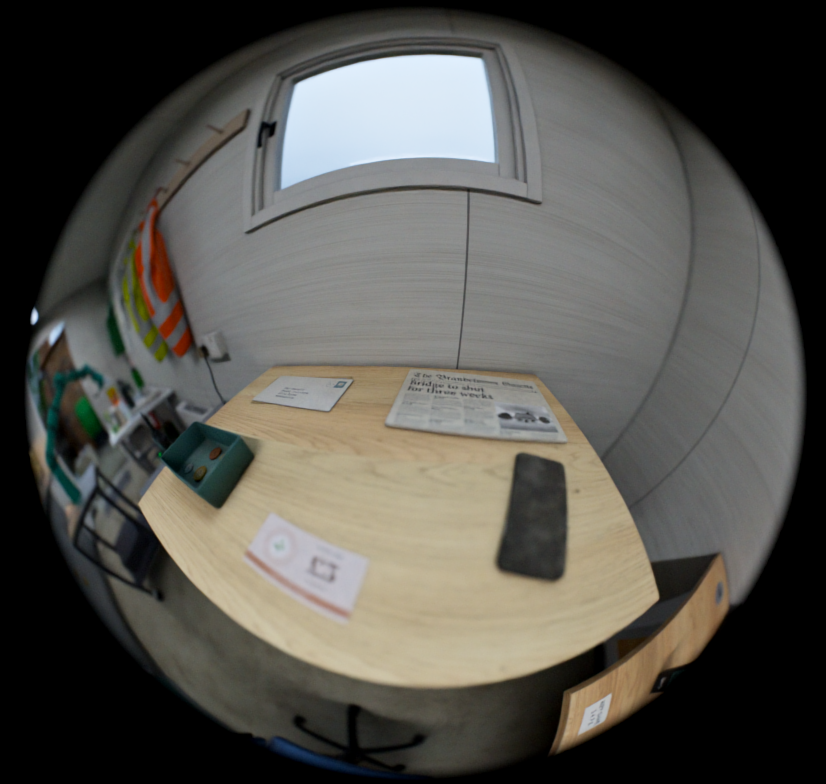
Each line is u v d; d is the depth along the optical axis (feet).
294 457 0.714
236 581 0.242
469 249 0.966
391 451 0.776
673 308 0.720
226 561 0.281
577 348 1.232
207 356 1.403
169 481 0.415
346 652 0.167
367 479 0.656
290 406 1.026
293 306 1.249
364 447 0.790
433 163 0.671
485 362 1.413
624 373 1.265
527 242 0.873
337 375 1.357
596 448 1.930
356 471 0.684
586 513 0.453
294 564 0.356
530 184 0.606
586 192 0.522
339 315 1.288
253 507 0.484
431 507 0.566
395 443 0.815
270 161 0.522
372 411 1.002
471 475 0.669
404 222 0.896
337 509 0.543
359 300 1.218
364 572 0.375
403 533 0.489
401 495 0.605
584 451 0.703
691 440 0.622
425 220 0.881
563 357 1.298
